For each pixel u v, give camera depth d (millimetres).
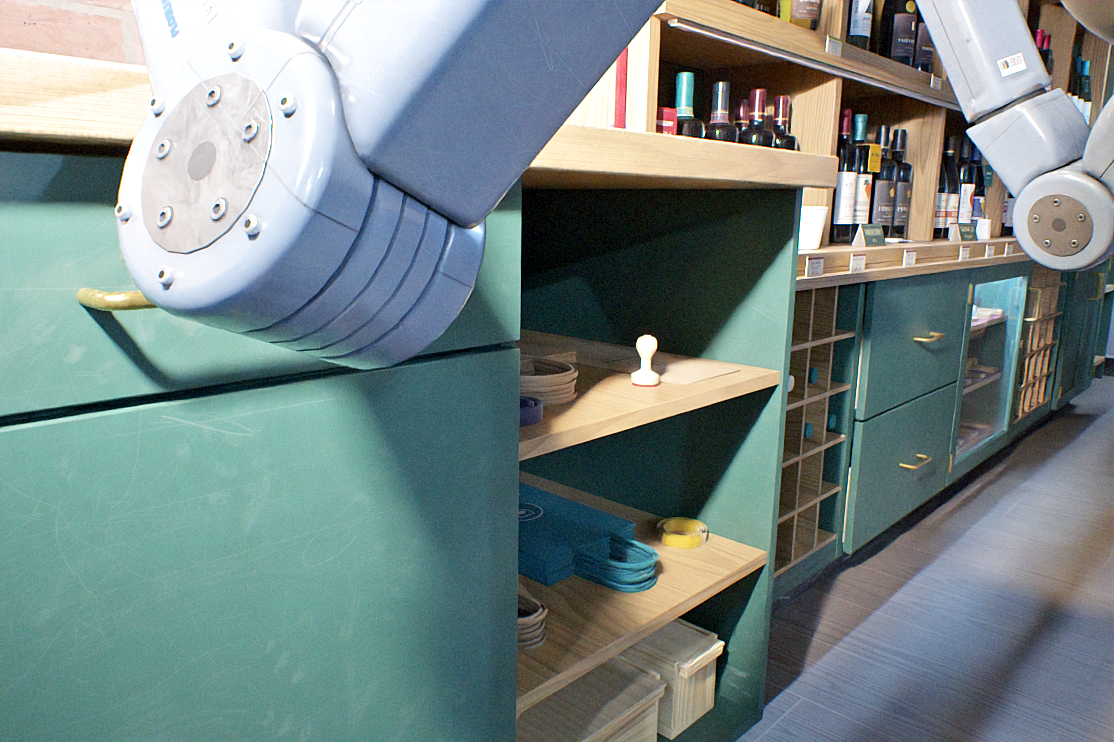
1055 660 1549
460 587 680
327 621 586
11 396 421
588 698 1030
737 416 1151
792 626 1658
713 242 1140
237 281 274
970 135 932
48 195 420
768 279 1090
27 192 413
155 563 489
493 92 294
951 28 903
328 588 583
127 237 307
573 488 1388
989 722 1356
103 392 453
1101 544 2101
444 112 287
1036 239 895
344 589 593
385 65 272
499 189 330
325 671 592
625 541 1088
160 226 295
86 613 464
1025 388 2921
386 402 596
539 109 314
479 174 318
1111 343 4272
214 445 505
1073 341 3212
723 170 833
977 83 900
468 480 668
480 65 283
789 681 1464
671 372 1060
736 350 1138
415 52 270
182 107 306
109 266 446
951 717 1368
